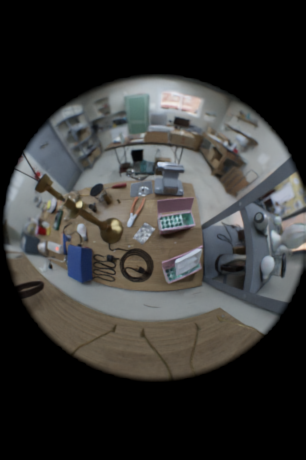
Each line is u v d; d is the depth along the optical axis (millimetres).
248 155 744
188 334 69
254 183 902
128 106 623
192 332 72
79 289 209
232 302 138
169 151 2007
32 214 428
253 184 940
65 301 85
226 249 456
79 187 1570
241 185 1223
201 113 797
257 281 111
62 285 166
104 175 1652
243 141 566
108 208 436
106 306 174
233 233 489
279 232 165
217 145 1127
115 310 167
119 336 61
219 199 1575
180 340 58
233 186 1330
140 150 1494
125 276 348
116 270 356
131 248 387
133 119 1089
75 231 388
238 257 274
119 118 990
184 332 77
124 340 54
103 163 1814
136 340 59
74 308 83
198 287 348
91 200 450
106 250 378
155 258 380
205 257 442
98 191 371
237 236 484
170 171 385
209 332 58
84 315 80
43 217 384
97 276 335
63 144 564
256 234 153
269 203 1592
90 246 377
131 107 673
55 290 95
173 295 303
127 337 63
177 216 386
